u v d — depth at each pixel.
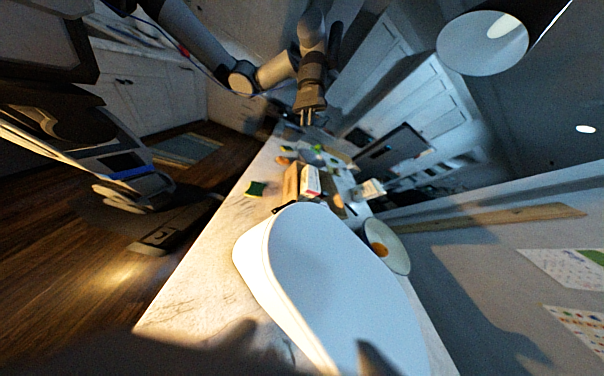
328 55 0.295
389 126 2.035
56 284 0.546
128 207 0.626
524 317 0.900
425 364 0.113
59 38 0.185
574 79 1.263
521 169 3.521
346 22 1.306
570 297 0.818
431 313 1.238
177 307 0.212
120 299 0.593
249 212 0.401
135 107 0.998
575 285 0.820
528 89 1.606
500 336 0.935
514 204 1.140
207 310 0.225
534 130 2.110
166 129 1.465
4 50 0.163
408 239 1.661
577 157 2.061
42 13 0.166
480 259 1.153
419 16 1.384
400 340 0.117
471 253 1.208
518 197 1.140
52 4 0.163
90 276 0.597
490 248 1.137
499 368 0.890
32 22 0.165
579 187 0.949
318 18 0.250
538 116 1.847
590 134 1.628
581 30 0.991
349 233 0.191
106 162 0.372
